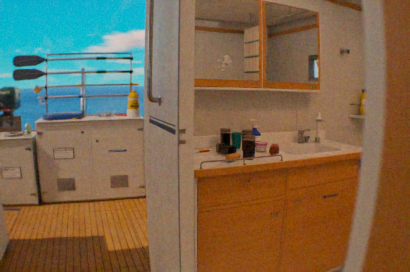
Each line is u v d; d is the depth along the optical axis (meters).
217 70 1.725
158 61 1.514
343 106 2.289
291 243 1.659
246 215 1.519
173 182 1.340
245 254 1.551
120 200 3.406
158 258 1.744
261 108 2.014
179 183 1.254
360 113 2.304
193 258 1.321
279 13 1.828
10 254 1.970
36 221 2.643
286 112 2.090
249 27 1.764
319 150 2.005
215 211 1.453
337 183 1.732
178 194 1.265
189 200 1.279
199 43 1.668
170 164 1.371
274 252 1.622
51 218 2.756
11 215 2.695
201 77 1.696
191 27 1.194
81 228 2.610
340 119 2.291
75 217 2.842
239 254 1.537
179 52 1.189
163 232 1.573
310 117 2.174
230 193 1.470
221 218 1.470
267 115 2.037
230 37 1.729
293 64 1.905
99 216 2.918
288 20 1.857
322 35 2.139
